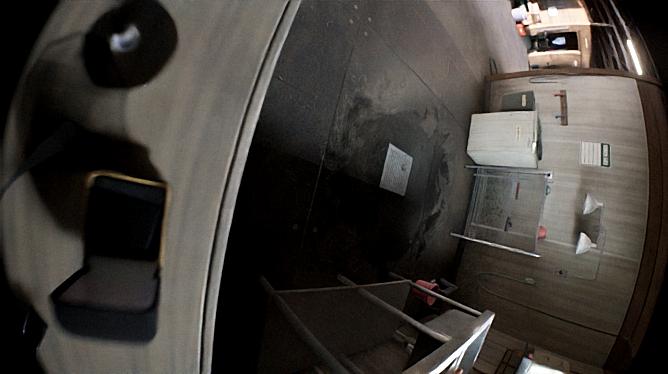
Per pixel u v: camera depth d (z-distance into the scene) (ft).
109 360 0.354
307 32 3.505
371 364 4.444
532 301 6.425
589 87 5.458
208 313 0.545
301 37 3.457
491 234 8.243
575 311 5.076
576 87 5.935
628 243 3.983
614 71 4.317
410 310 7.384
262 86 0.555
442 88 6.602
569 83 6.174
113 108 0.343
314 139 3.971
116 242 0.316
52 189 0.269
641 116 3.538
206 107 0.476
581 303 4.983
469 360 3.886
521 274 6.998
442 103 6.700
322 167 4.173
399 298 5.378
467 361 3.909
